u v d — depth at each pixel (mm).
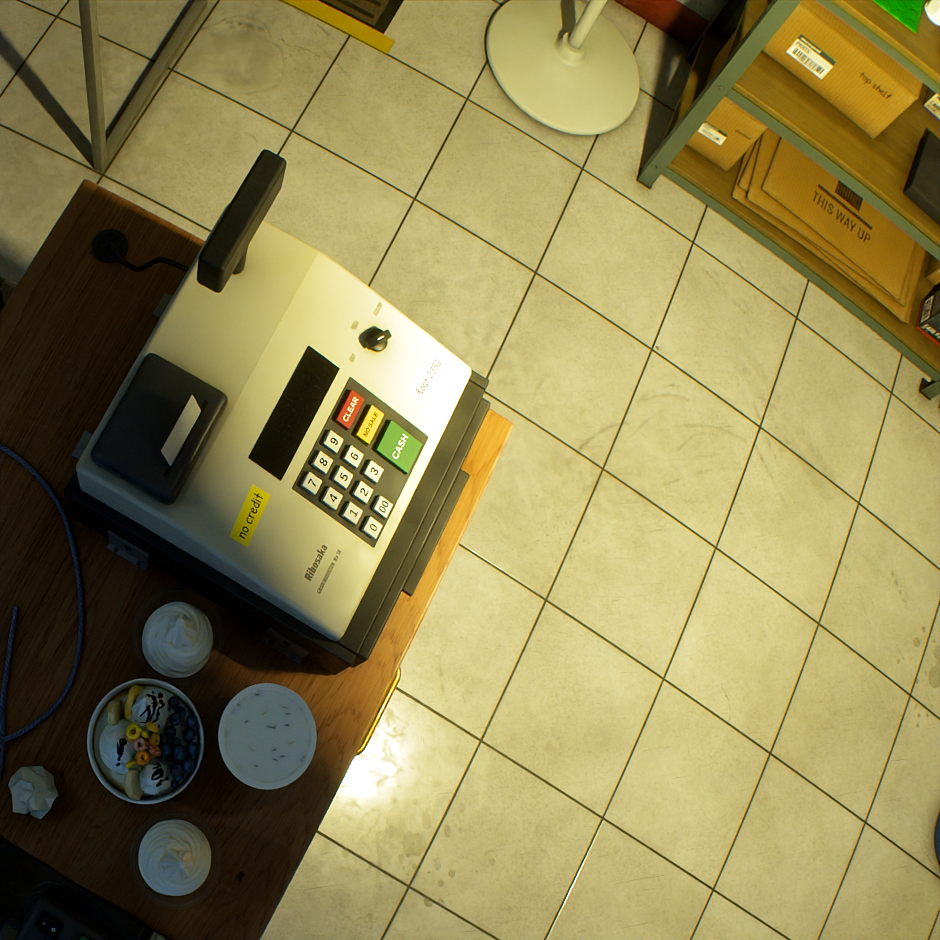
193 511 951
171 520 948
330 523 982
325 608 983
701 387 2070
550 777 1994
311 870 1979
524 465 2051
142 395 937
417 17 2151
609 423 2061
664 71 2145
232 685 1107
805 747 1999
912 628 2023
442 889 1975
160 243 1152
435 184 2109
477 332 2077
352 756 1100
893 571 2035
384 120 2123
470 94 2133
